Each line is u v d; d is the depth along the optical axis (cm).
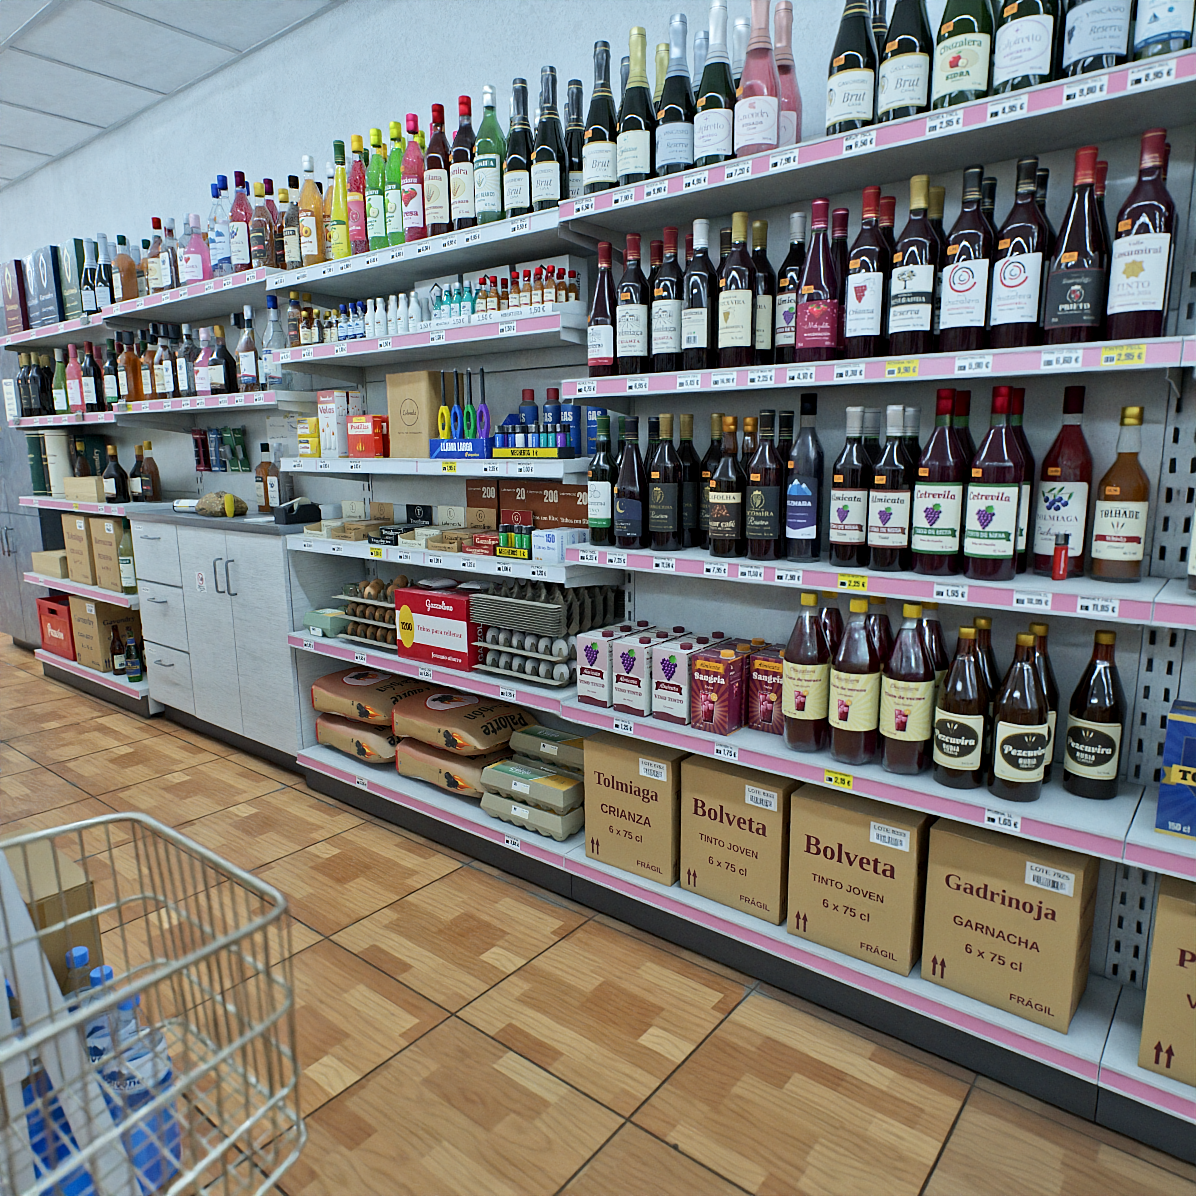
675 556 180.2
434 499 274.6
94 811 272.7
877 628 166.7
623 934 201.9
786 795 175.5
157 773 303.9
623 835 201.8
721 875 187.1
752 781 178.2
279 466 319.9
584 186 183.9
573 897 216.1
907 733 154.8
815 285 154.8
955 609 168.9
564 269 196.9
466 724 239.1
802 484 164.0
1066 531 144.3
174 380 322.8
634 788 197.5
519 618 212.7
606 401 203.1
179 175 356.6
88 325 340.6
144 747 330.4
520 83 194.1
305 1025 171.2
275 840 251.5
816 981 174.8
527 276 200.3
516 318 198.1
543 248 211.9
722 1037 166.7
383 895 220.3
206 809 273.5
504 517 235.5
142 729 351.4
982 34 133.5
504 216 204.1
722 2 161.8
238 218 270.4
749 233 184.1
